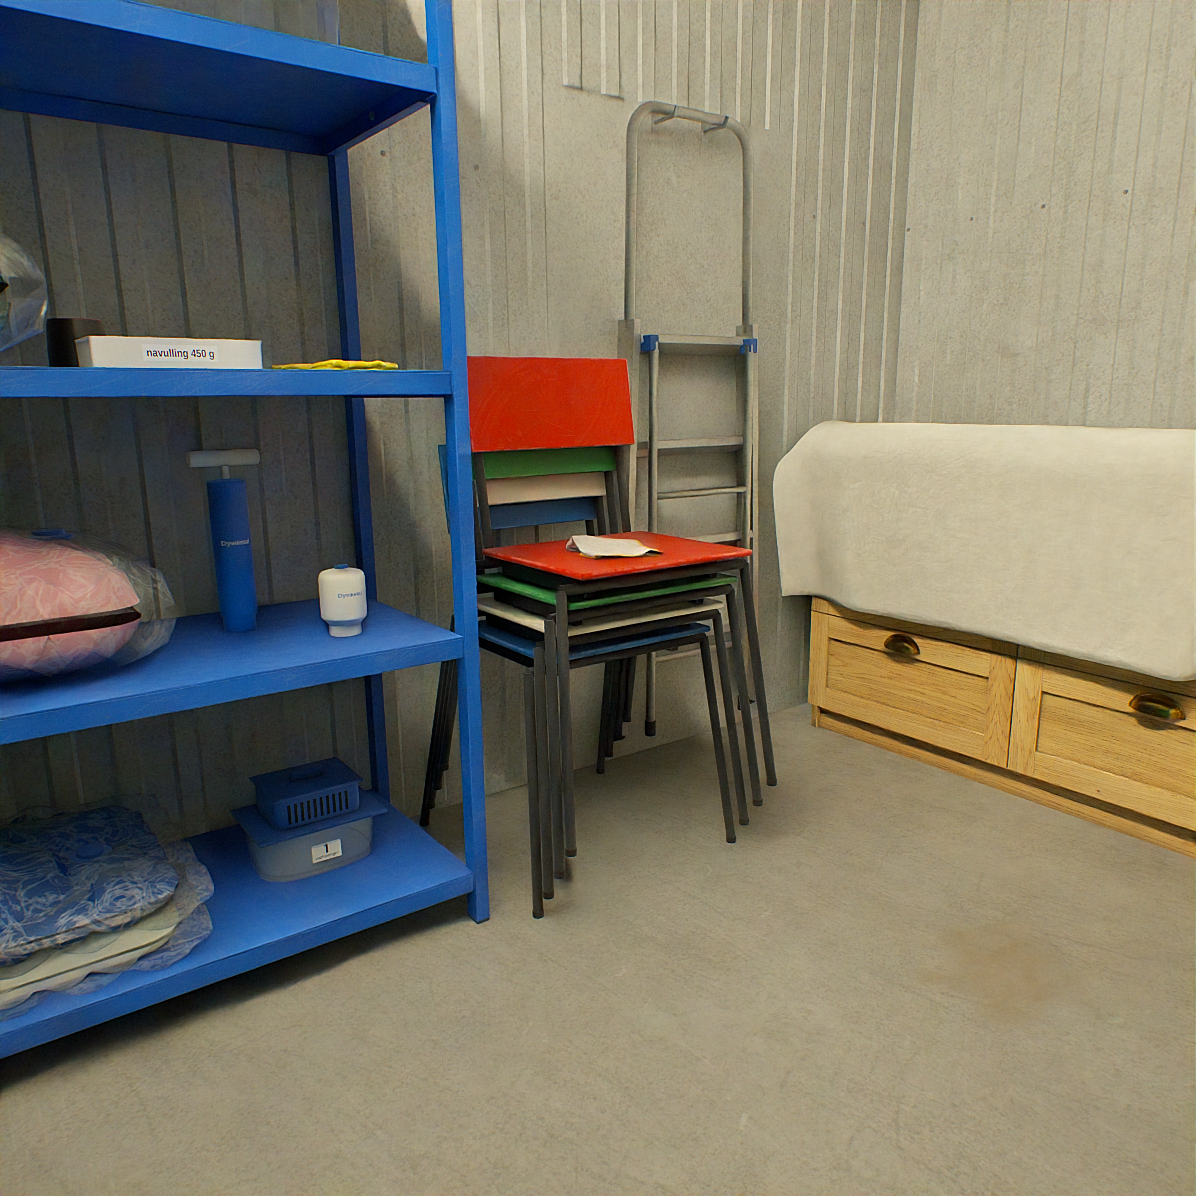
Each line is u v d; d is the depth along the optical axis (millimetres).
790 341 2496
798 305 2491
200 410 1667
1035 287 2419
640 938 1599
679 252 2238
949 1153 1145
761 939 1593
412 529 1950
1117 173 2227
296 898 1546
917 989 1457
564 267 2060
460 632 1541
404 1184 1108
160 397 1629
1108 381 2306
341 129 1630
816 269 2511
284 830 1582
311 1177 1120
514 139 1938
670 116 2085
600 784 2231
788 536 2474
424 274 1873
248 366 1399
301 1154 1153
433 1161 1140
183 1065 1309
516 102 1927
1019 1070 1283
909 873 1806
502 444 1760
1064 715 2001
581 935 1609
